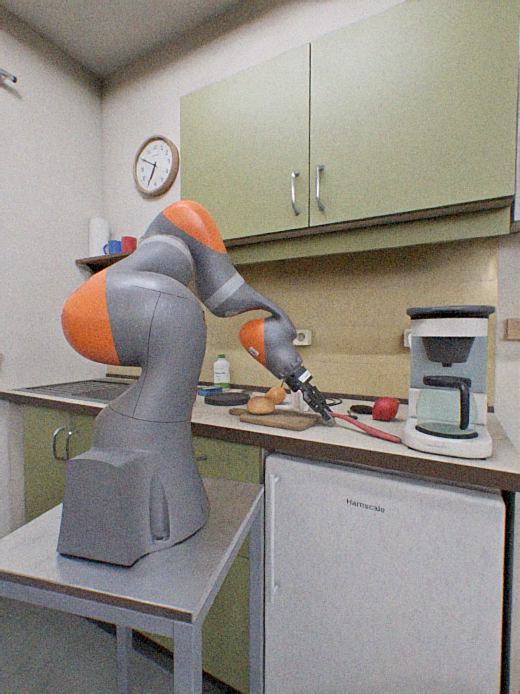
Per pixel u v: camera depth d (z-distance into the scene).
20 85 1.686
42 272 1.796
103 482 0.496
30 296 1.746
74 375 1.962
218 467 1.034
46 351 1.822
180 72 1.783
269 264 1.564
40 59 1.766
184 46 1.766
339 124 1.084
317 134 1.119
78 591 0.456
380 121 1.026
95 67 1.987
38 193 1.770
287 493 0.924
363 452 0.803
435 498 0.753
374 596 0.823
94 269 1.980
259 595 0.753
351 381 1.402
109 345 0.552
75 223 1.949
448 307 0.734
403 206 1.003
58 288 1.871
